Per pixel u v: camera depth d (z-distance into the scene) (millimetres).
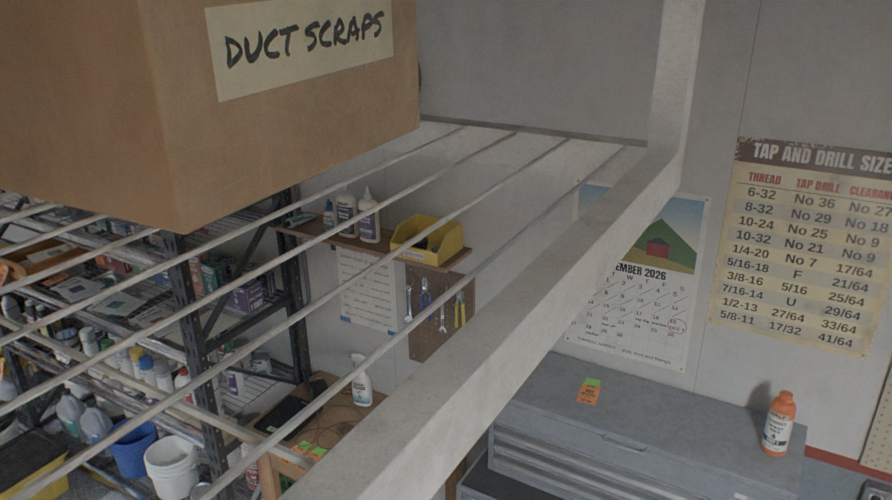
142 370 2979
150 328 412
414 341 2762
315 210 2820
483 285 2496
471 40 2153
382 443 310
